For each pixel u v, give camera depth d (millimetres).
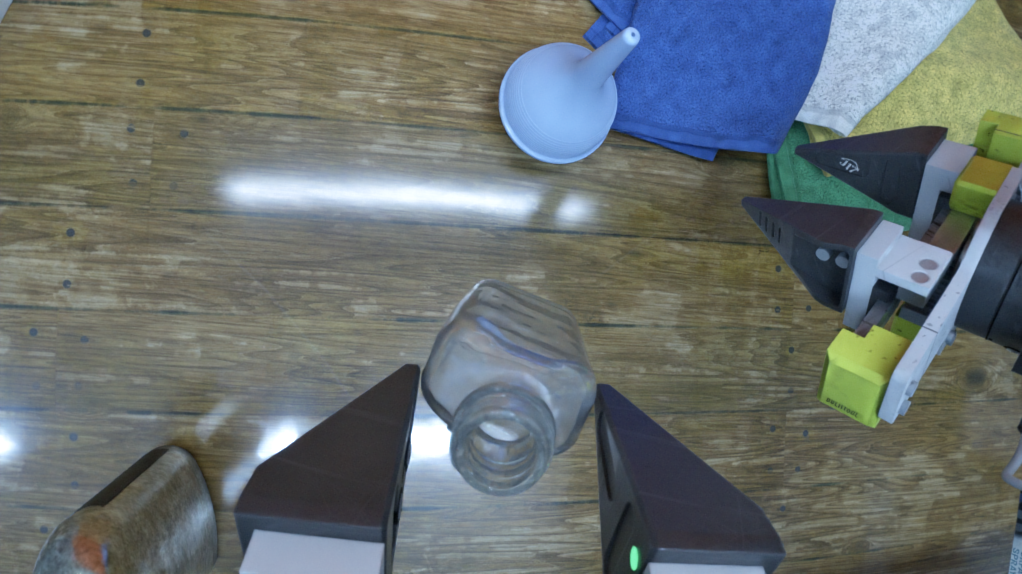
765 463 438
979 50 400
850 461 456
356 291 372
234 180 354
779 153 417
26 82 326
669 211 416
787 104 381
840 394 204
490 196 388
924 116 391
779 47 378
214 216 352
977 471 489
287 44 359
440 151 381
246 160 356
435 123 380
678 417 421
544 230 397
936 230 230
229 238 355
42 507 333
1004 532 500
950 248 208
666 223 415
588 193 403
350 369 372
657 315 415
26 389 331
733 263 428
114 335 341
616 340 409
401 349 378
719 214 424
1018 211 196
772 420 438
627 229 409
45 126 330
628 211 409
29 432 331
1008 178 207
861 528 461
